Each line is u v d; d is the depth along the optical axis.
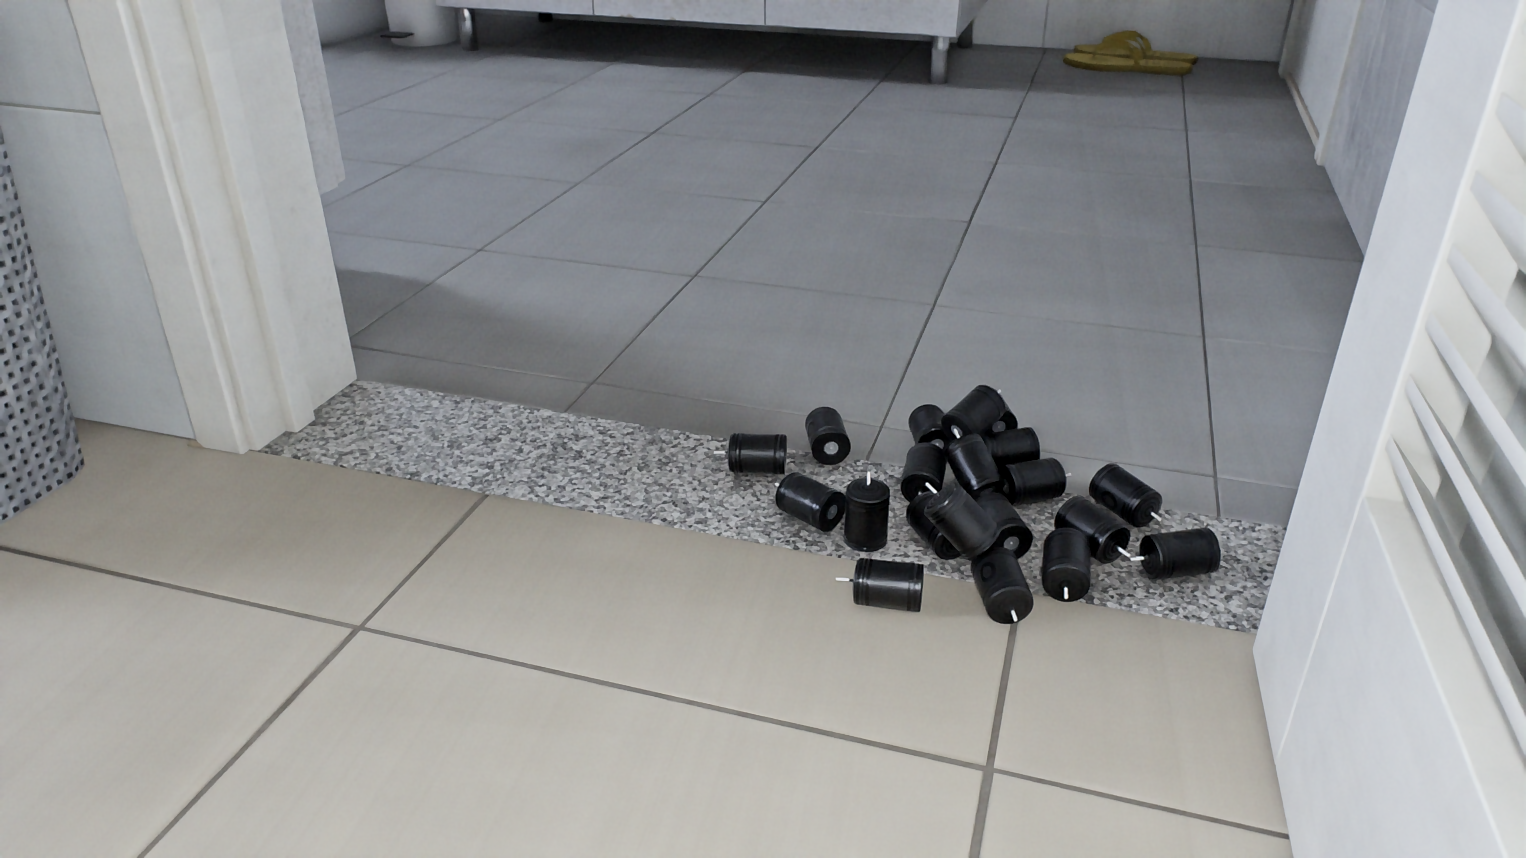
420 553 0.884
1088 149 1.888
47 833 0.647
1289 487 0.973
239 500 0.949
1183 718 0.729
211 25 0.878
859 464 1.002
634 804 0.666
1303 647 0.652
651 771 0.688
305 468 0.994
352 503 0.946
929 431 0.989
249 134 0.934
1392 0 1.511
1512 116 0.465
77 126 0.897
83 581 0.852
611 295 1.337
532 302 1.318
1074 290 1.353
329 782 0.680
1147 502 0.901
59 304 1.001
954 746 0.707
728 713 0.734
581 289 1.353
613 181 1.726
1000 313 1.298
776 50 2.600
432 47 2.619
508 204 1.630
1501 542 0.425
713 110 2.112
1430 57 0.562
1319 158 1.801
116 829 0.649
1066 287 1.361
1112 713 0.732
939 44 2.265
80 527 0.914
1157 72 2.386
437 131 1.976
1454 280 0.521
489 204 1.629
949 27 2.205
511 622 0.810
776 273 1.399
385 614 0.818
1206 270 1.412
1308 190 1.695
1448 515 0.707
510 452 1.018
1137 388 1.132
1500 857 0.388
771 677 0.761
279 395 1.031
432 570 0.864
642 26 2.860
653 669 0.768
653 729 0.719
